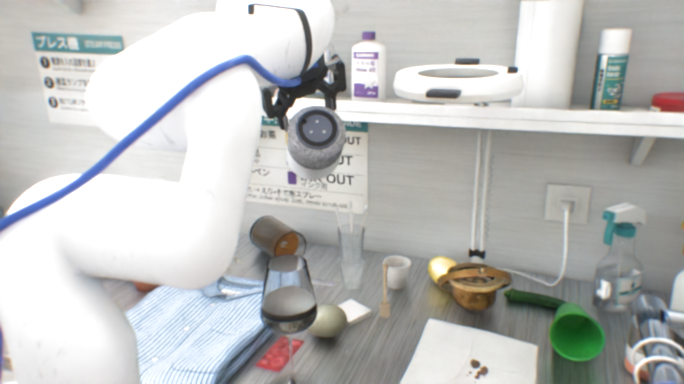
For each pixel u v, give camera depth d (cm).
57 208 46.8
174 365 96.5
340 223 146.3
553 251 130.1
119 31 150.7
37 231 46.2
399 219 140.4
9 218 45.3
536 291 124.4
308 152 93.4
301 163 97.5
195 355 99.4
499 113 108.0
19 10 159.0
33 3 156.8
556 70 106.6
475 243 135.7
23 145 173.8
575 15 104.4
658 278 124.6
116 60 50.0
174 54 49.7
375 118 116.5
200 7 140.9
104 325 46.3
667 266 123.3
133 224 44.7
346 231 146.4
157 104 47.4
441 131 130.1
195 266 44.5
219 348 100.3
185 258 43.9
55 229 46.5
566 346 104.9
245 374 99.4
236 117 47.5
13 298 43.9
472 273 109.5
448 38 123.5
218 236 45.9
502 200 130.4
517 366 97.1
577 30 106.0
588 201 123.4
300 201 148.0
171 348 104.4
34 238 46.0
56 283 45.5
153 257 44.2
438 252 139.6
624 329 111.2
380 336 109.0
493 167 128.7
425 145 132.4
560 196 125.0
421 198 136.8
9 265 44.6
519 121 107.3
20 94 168.1
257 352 105.1
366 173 139.3
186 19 58.7
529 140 124.4
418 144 132.9
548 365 100.8
